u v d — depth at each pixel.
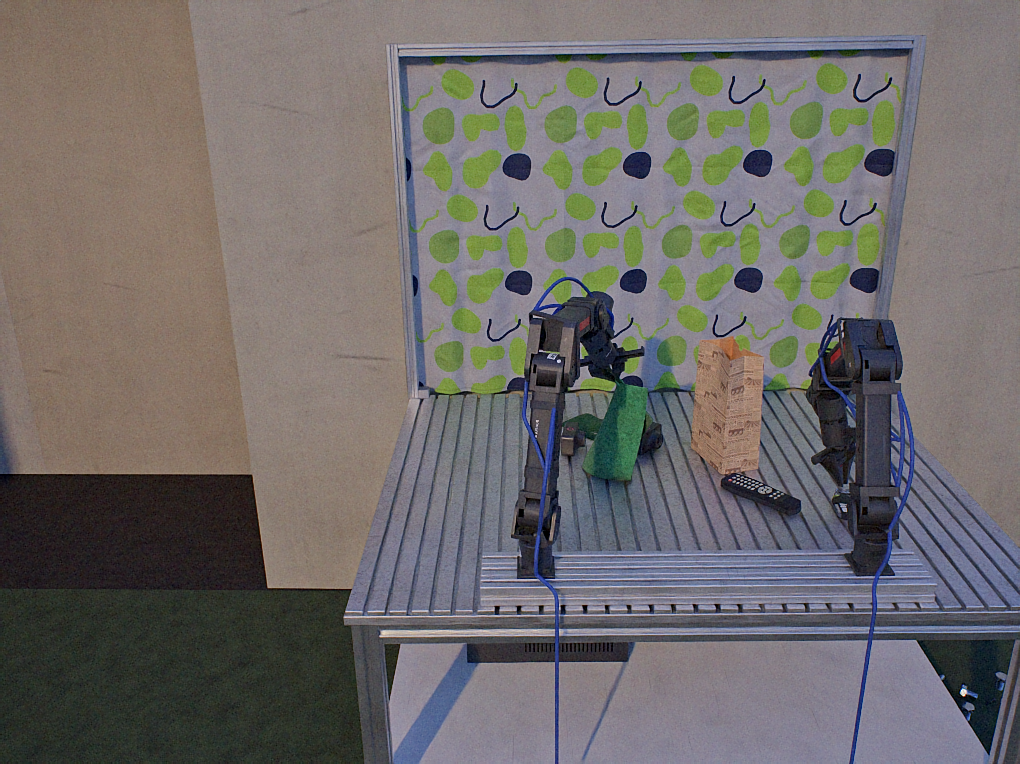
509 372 2.632
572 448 2.227
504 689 2.164
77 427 3.686
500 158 2.394
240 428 3.662
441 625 1.687
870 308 2.527
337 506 2.861
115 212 3.356
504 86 2.331
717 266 2.494
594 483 2.108
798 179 2.401
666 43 2.244
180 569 3.100
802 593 1.665
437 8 2.319
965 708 2.357
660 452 2.253
